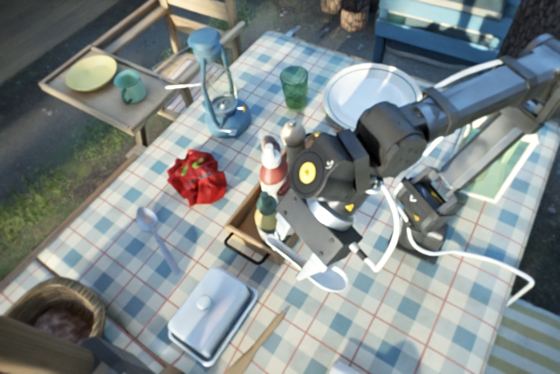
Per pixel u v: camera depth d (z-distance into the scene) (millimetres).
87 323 731
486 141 609
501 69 496
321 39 2388
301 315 722
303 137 794
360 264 770
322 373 663
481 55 1267
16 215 1815
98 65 1171
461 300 710
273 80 1099
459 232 789
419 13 1286
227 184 907
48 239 1200
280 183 767
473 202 825
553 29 1901
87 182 1894
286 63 1136
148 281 785
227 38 1198
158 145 991
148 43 2512
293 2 2644
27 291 724
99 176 1909
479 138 617
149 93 1093
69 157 1998
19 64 2492
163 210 879
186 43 2477
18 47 2602
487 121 676
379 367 661
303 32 2443
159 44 2496
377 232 806
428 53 1388
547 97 522
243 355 686
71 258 825
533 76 482
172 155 967
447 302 711
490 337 676
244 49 2391
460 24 1240
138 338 722
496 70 495
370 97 1020
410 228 713
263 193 677
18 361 325
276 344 697
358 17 2326
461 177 630
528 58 504
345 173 436
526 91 488
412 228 712
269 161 732
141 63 2399
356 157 425
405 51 1427
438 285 731
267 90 1077
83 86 1122
